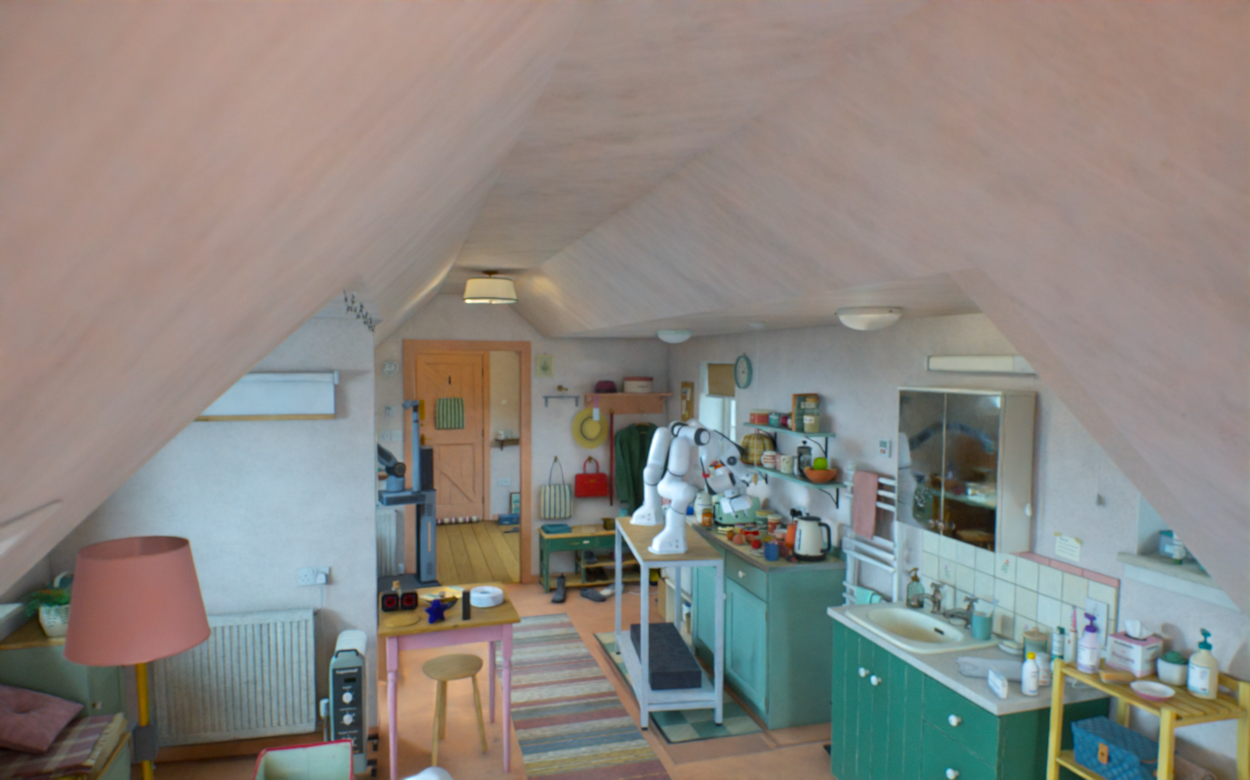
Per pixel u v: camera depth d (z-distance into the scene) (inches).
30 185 17.07
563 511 270.51
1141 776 88.36
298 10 20.04
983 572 129.38
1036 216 56.23
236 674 149.02
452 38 32.64
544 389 269.06
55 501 50.82
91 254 22.80
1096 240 53.96
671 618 226.76
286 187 32.47
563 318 214.24
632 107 67.96
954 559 135.89
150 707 148.75
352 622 158.10
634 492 278.93
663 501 236.31
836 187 70.83
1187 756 95.18
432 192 64.40
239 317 47.63
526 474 268.59
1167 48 39.41
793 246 85.73
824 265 84.39
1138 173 46.90
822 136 66.12
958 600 135.03
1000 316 69.61
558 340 269.37
